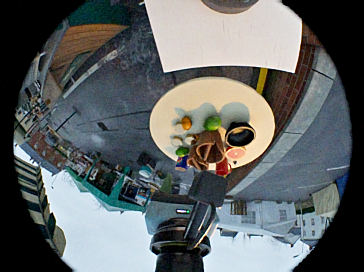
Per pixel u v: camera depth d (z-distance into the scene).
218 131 0.425
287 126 0.621
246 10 0.097
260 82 0.890
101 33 0.456
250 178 1.549
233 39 0.170
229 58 0.213
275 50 0.147
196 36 0.187
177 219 0.088
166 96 0.347
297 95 0.475
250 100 0.279
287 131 0.648
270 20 0.092
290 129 0.621
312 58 0.217
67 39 0.232
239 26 0.138
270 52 0.158
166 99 0.357
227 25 0.146
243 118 0.341
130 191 9.780
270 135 0.360
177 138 0.504
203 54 0.222
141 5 0.327
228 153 0.465
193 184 0.074
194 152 0.492
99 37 0.505
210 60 0.231
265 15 0.088
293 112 0.533
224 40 0.179
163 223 0.088
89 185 3.628
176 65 0.263
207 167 0.463
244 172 1.712
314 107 0.388
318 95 0.314
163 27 0.176
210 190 0.061
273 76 0.751
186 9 0.131
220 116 0.363
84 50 0.565
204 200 0.057
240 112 0.325
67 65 0.591
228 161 0.600
